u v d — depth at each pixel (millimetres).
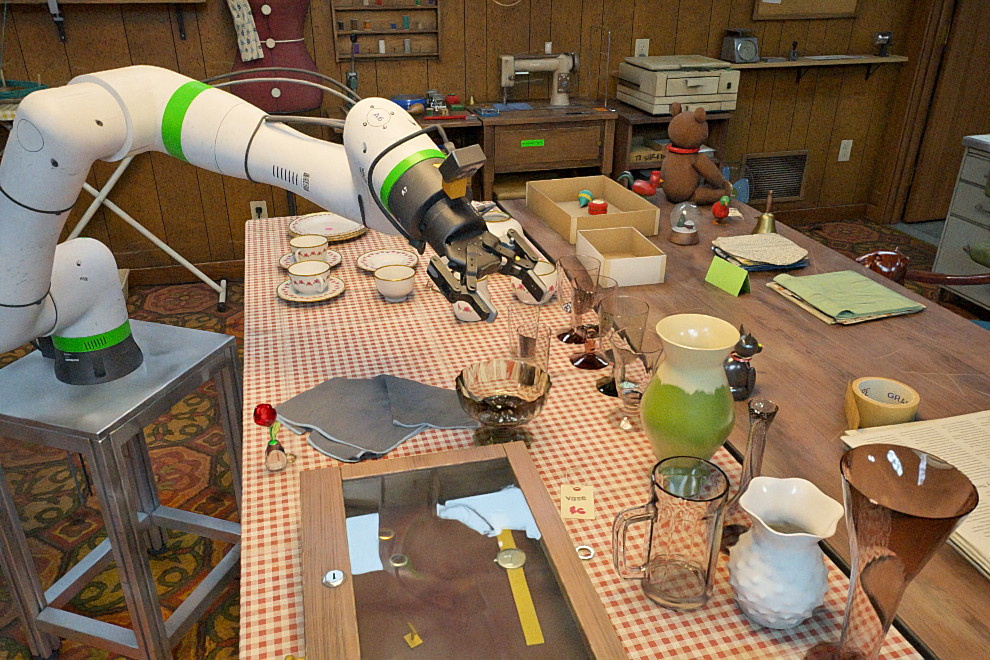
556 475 1108
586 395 1306
